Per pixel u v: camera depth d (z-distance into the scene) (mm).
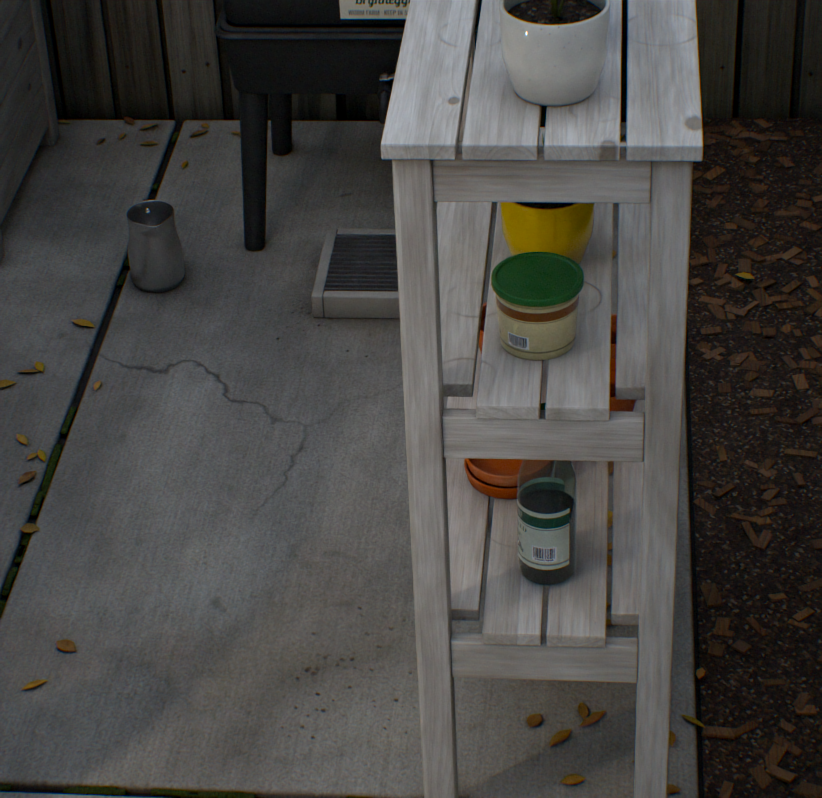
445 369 2372
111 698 2916
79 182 4111
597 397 2315
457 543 2636
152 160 4171
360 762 2795
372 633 3003
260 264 3834
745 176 4025
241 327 3666
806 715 2841
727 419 3396
